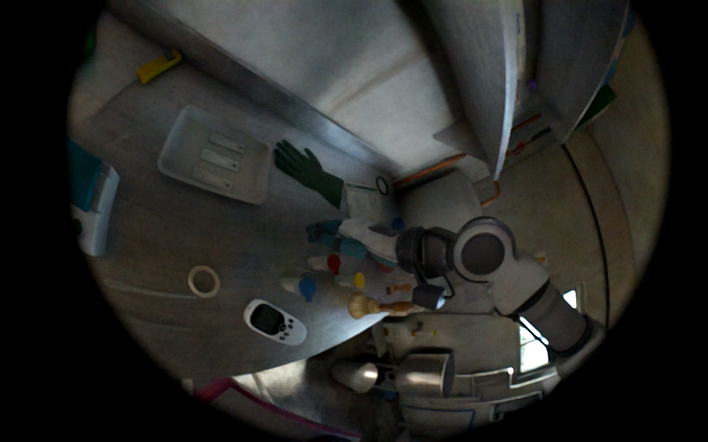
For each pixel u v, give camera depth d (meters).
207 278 0.146
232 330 0.121
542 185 1.041
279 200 0.339
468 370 0.580
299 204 0.379
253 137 0.321
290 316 0.199
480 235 0.136
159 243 0.108
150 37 0.131
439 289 0.108
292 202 0.365
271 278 0.236
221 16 0.199
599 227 0.503
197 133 0.228
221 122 0.264
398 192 1.214
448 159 0.887
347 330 0.275
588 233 0.582
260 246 0.254
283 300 0.225
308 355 0.174
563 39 0.207
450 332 0.938
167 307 0.065
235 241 0.220
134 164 0.108
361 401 0.461
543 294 0.077
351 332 0.278
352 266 0.410
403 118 0.557
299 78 0.374
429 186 0.934
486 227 0.138
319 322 0.245
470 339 0.796
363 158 0.703
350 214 0.505
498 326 0.731
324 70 0.370
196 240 0.163
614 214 0.424
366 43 0.330
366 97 0.461
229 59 0.270
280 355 0.142
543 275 0.084
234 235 0.224
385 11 0.274
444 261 0.151
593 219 0.588
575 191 0.801
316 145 0.524
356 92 0.441
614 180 0.505
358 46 0.334
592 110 0.275
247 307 0.165
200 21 0.185
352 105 0.478
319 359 0.652
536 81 0.437
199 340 0.068
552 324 0.051
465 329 0.883
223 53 0.253
